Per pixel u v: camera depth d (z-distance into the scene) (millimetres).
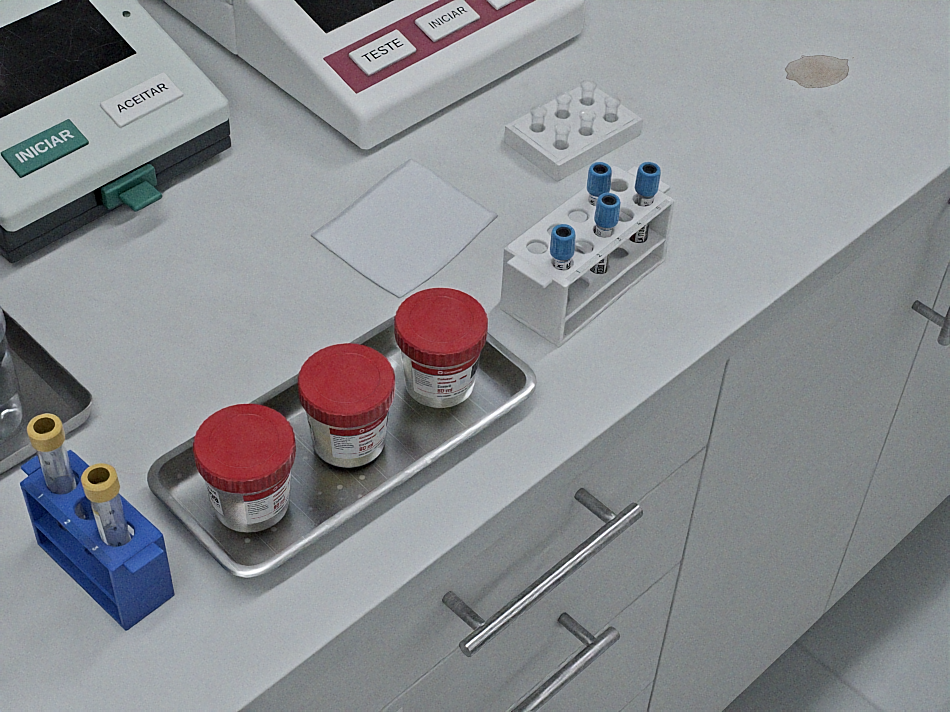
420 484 941
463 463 954
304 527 915
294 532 912
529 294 1014
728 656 1628
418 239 1089
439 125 1180
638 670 1424
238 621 870
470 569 1023
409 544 910
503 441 967
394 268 1068
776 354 1216
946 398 1682
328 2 1170
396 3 1186
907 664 1914
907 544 2040
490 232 1099
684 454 1193
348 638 879
